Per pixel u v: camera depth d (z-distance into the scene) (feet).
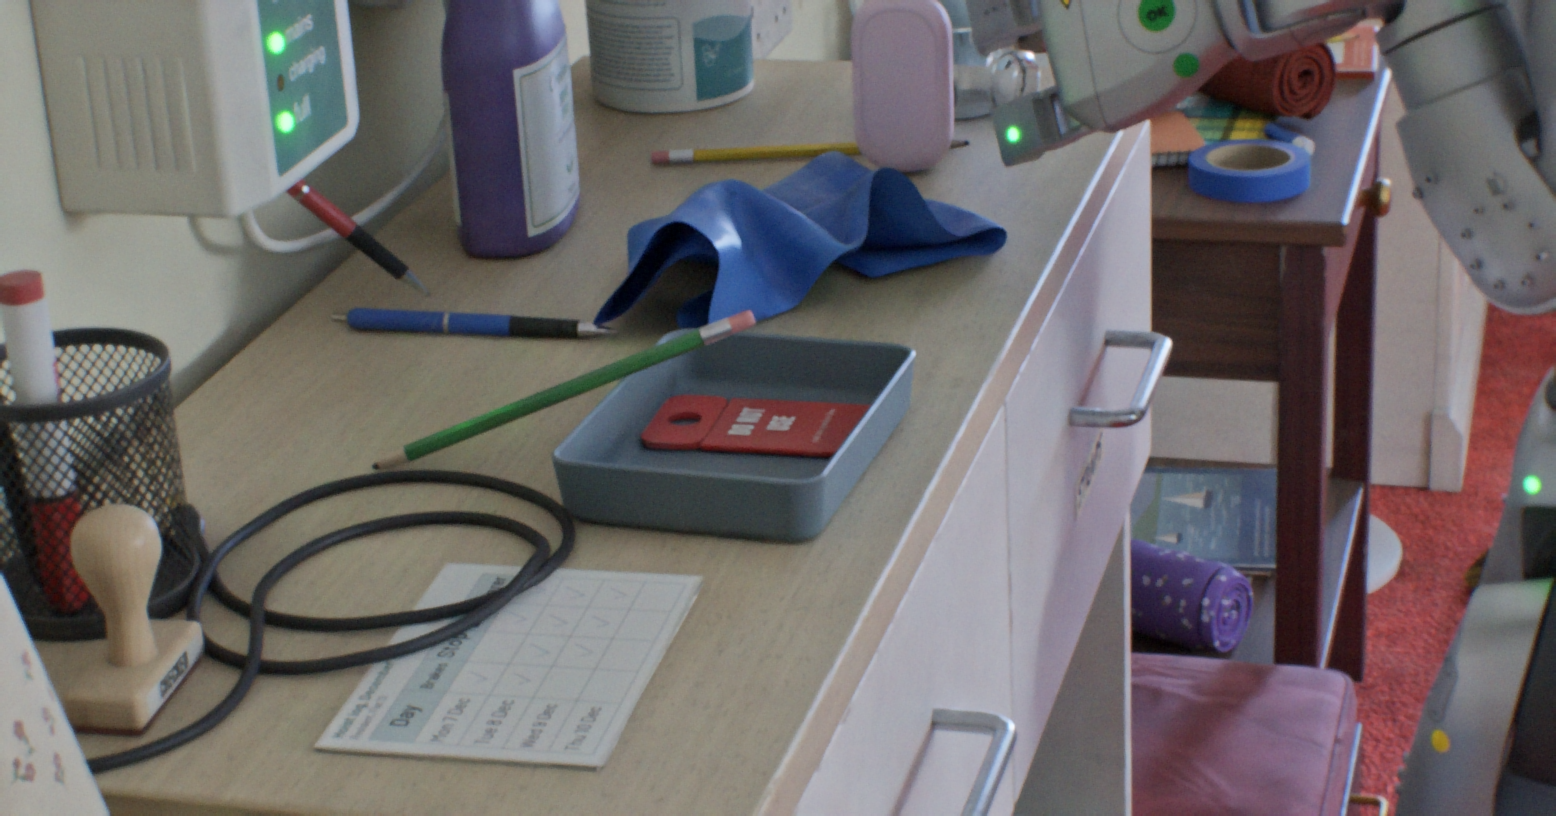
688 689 3.471
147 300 4.438
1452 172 4.233
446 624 3.649
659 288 4.731
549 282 4.787
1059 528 4.985
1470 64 4.214
